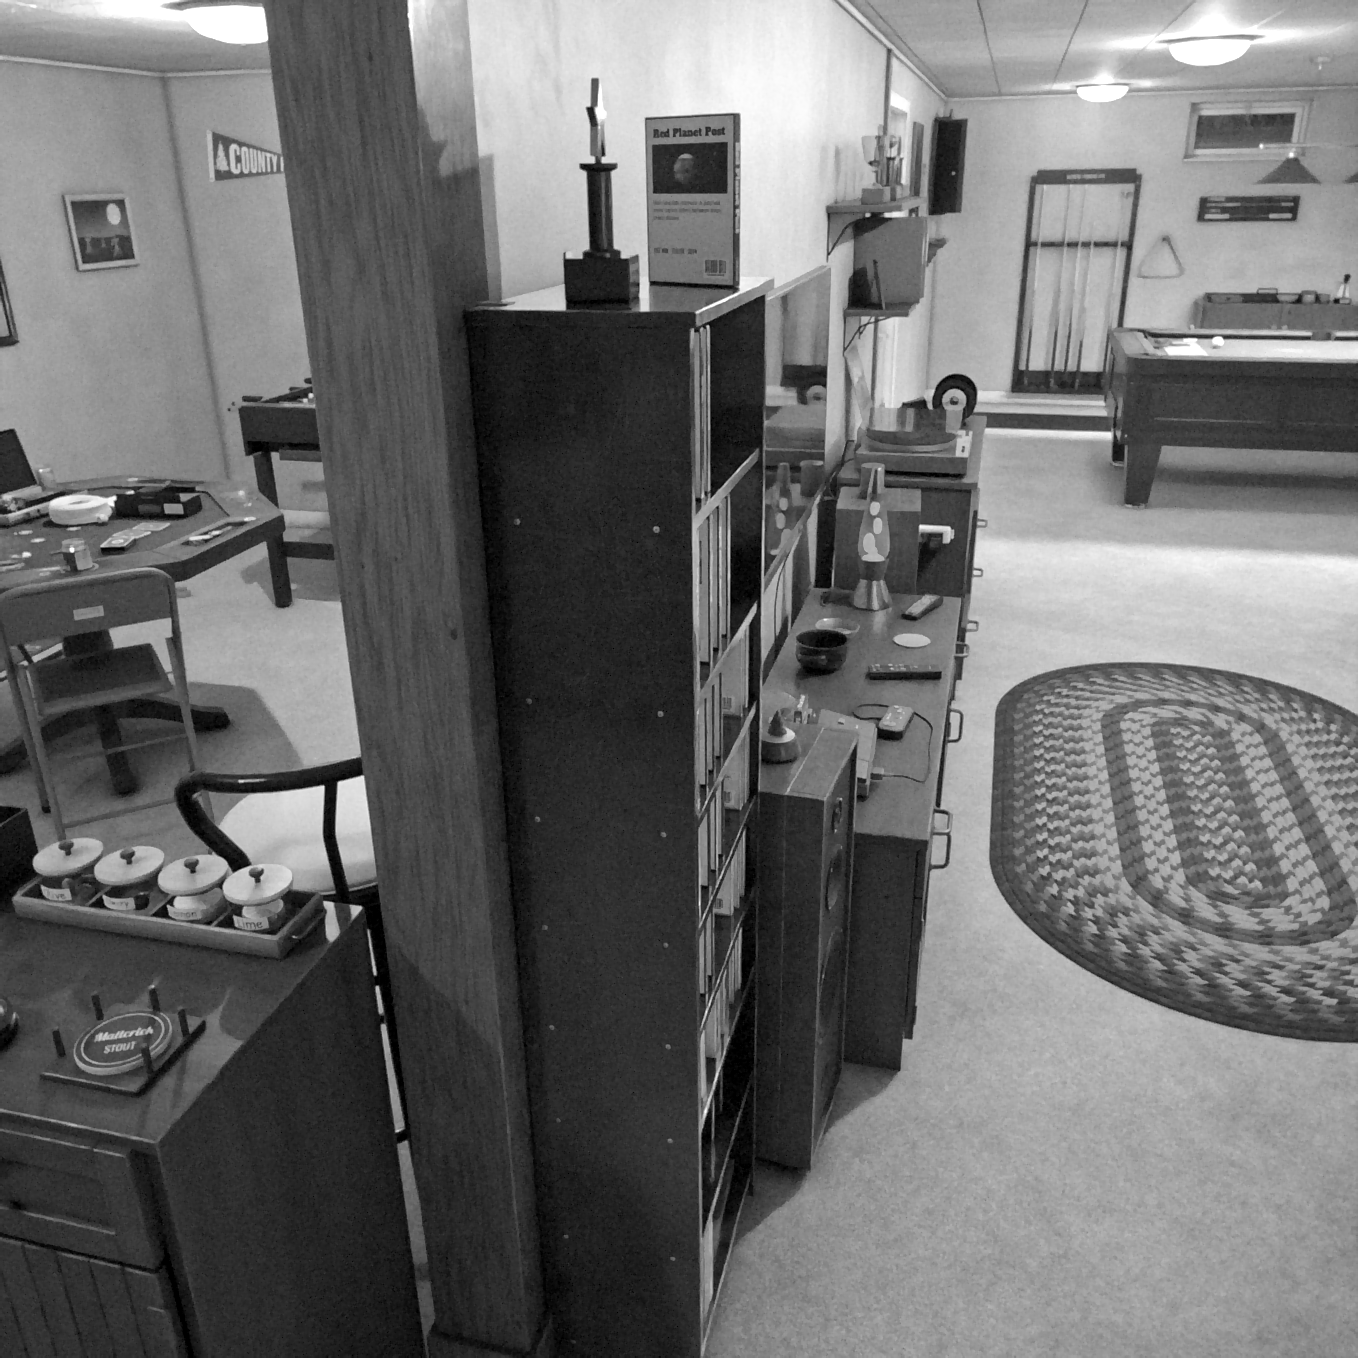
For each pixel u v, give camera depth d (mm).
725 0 2277
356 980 1541
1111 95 7650
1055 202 8859
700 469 1365
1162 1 3830
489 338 1263
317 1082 1466
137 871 1485
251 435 4892
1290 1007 2633
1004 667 4464
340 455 1283
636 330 1220
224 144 5729
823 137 3547
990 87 7778
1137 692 4218
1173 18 4280
